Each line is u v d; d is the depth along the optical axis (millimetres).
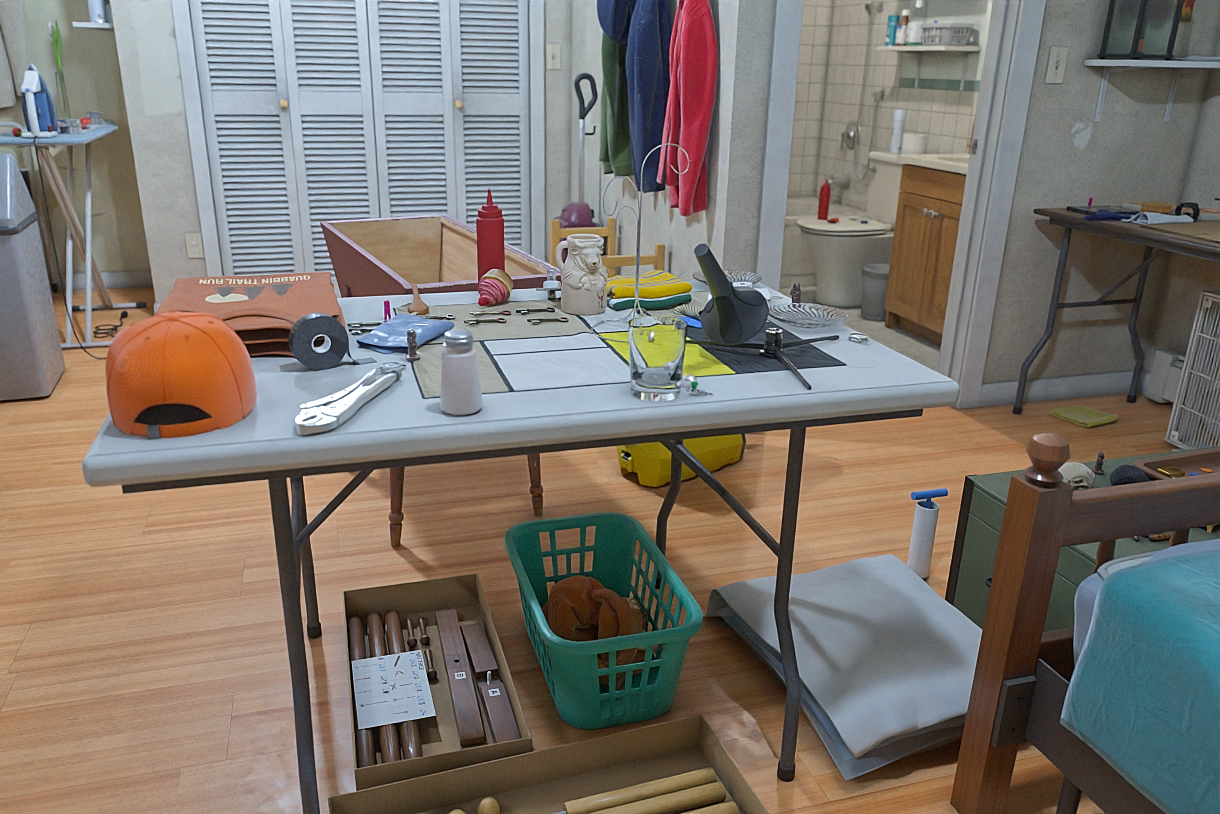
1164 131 3346
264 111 4277
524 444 1262
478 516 2606
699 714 1717
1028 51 3067
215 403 1182
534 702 1857
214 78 4187
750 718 1824
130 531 2488
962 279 3379
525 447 1317
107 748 1713
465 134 4580
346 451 1193
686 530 2550
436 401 1312
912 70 4946
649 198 3650
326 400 1259
